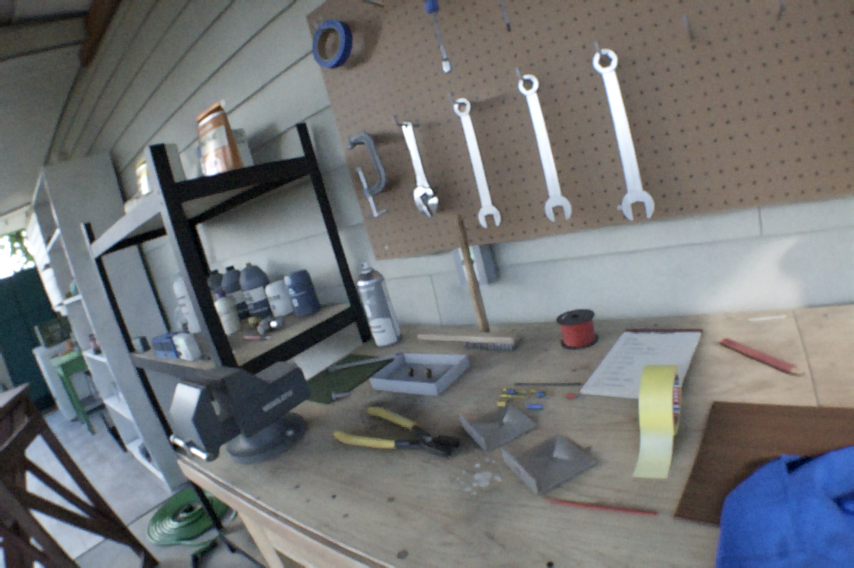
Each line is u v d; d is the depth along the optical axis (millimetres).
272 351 1031
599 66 638
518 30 732
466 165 894
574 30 676
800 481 298
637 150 689
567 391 639
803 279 627
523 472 466
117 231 1119
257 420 693
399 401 768
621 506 390
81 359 3499
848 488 278
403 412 724
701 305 755
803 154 530
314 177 1168
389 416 697
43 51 1796
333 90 1031
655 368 469
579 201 782
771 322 611
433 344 998
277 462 661
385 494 522
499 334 861
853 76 446
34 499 1098
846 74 452
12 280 4435
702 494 359
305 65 1141
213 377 656
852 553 226
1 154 2685
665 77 620
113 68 1910
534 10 701
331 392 878
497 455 540
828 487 289
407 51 878
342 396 843
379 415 723
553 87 735
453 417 665
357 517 490
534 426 571
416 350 991
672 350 636
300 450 683
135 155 2015
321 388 913
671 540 328
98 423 3770
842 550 232
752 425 417
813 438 356
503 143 830
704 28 555
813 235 601
